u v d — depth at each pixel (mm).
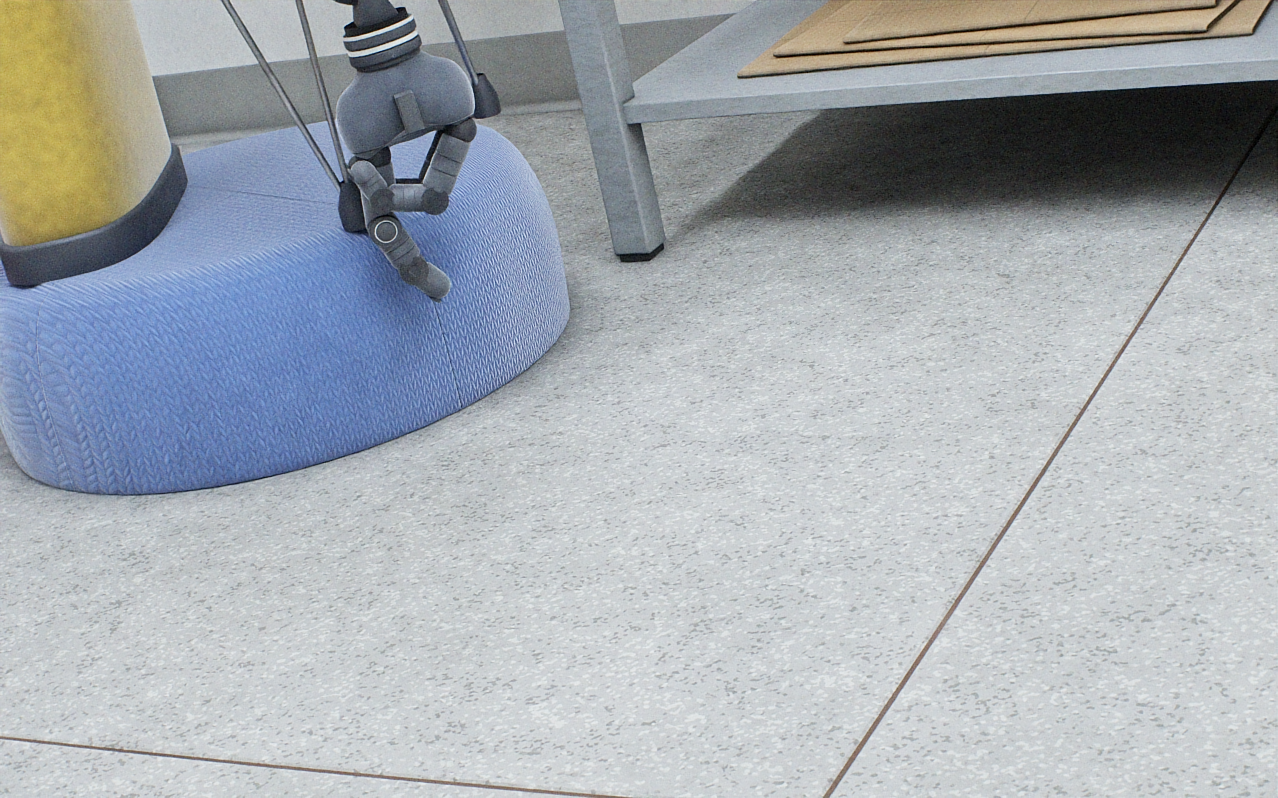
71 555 1824
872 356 1869
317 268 1870
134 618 1680
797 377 1860
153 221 1996
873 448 1693
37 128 1895
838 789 1262
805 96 2088
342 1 1771
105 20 1978
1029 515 1533
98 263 1935
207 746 1464
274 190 2065
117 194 1950
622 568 1590
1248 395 1640
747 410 1816
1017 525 1523
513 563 1635
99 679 1593
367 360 1884
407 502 1783
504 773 1355
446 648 1529
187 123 3186
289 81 3077
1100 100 2438
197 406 1867
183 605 1685
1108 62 1966
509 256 1988
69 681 1599
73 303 1896
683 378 1912
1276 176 2085
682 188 2446
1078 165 2237
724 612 1494
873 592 1476
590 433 1839
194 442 1882
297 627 1608
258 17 3060
